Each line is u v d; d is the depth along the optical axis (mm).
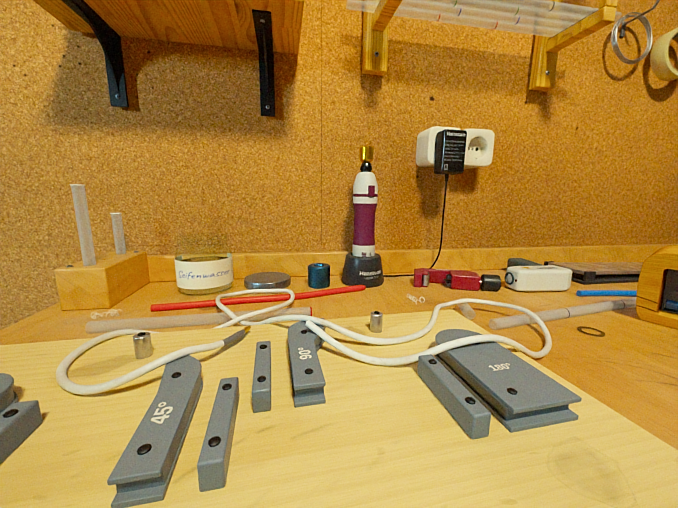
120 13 390
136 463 126
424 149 543
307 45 506
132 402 185
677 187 717
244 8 376
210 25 415
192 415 172
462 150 507
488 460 147
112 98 457
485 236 642
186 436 159
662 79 625
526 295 467
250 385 203
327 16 503
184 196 514
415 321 311
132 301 417
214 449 133
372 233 500
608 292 464
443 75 559
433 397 193
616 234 709
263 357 210
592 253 676
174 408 159
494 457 149
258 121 514
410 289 489
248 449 152
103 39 421
